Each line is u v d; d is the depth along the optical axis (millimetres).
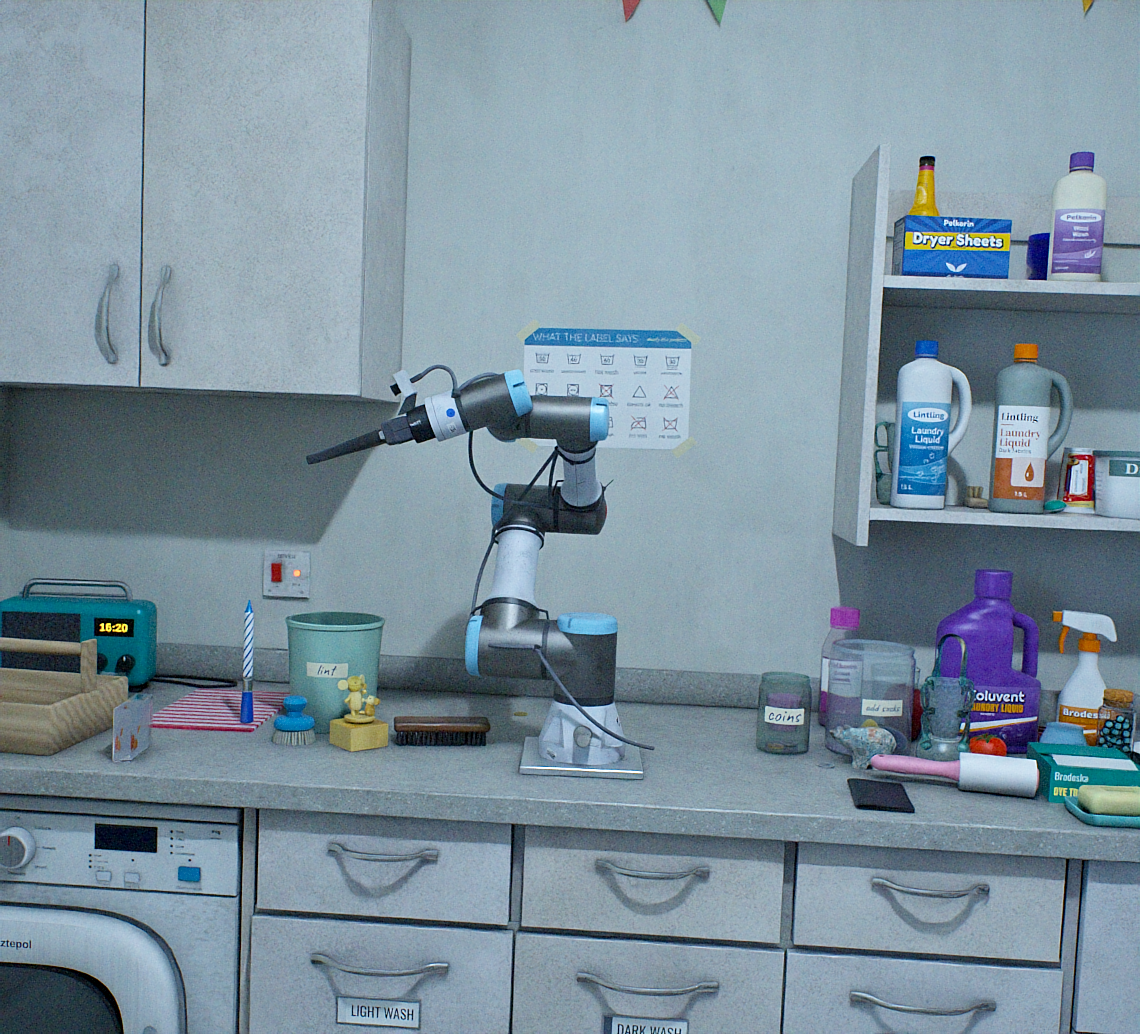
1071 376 2176
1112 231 2140
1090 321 2167
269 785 1656
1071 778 1707
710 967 1656
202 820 1706
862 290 2013
